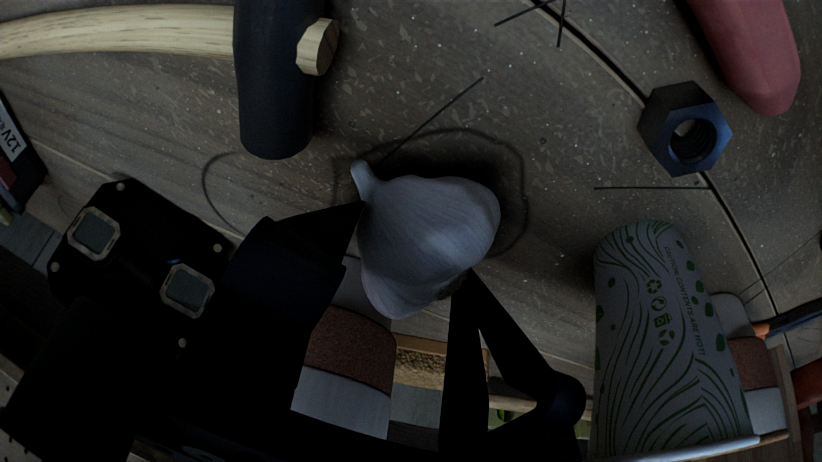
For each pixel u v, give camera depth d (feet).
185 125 0.420
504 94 0.340
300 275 0.182
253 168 0.491
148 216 0.545
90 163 0.505
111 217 0.479
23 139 0.409
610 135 0.351
